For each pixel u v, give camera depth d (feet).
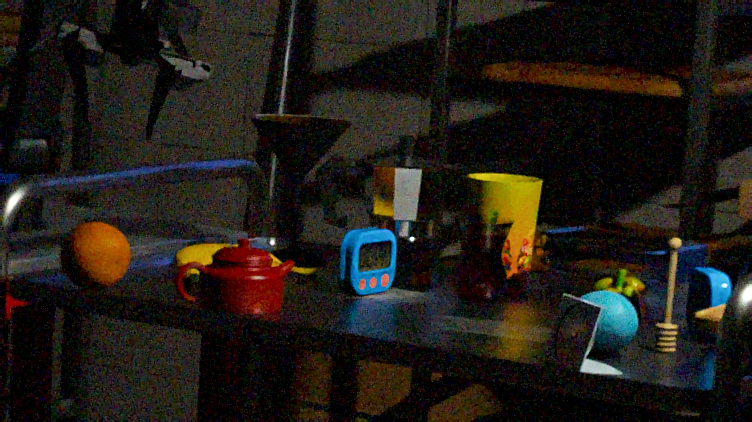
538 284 7.988
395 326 6.936
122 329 15.341
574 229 7.585
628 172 13.319
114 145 15.251
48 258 7.954
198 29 14.828
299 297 7.383
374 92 14.170
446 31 11.341
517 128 13.674
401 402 12.940
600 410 12.818
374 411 13.024
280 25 14.489
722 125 12.992
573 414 12.660
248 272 6.990
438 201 7.816
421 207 7.736
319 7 14.327
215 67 14.775
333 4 14.272
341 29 14.256
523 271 7.723
